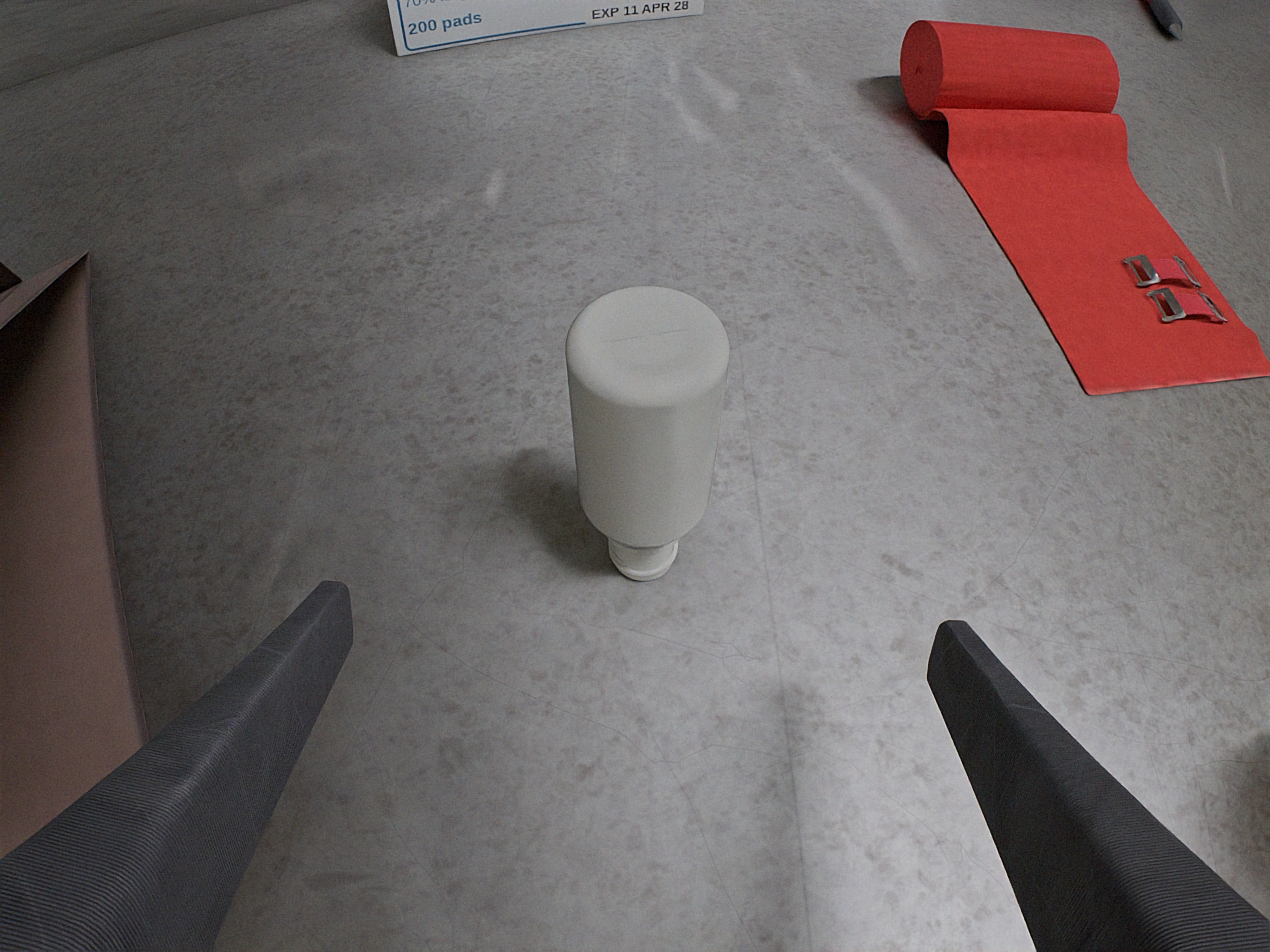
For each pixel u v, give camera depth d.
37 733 0.128
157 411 0.174
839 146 0.235
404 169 0.228
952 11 0.306
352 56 0.277
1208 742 0.126
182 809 0.059
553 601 0.147
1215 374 0.180
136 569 0.150
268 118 0.252
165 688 0.135
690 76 0.260
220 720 0.070
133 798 0.058
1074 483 0.161
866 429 0.170
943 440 0.168
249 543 0.154
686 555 0.152
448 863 0.119
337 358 0.183
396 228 0.211
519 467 0.164
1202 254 0.211
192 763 0.063
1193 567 0.148
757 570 0.150
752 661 0.140
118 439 0.170
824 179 0.224
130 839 0.053
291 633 0.087
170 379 0.180
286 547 0.153
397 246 0.207
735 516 0.157
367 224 0.213
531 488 0.161
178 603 0.145
